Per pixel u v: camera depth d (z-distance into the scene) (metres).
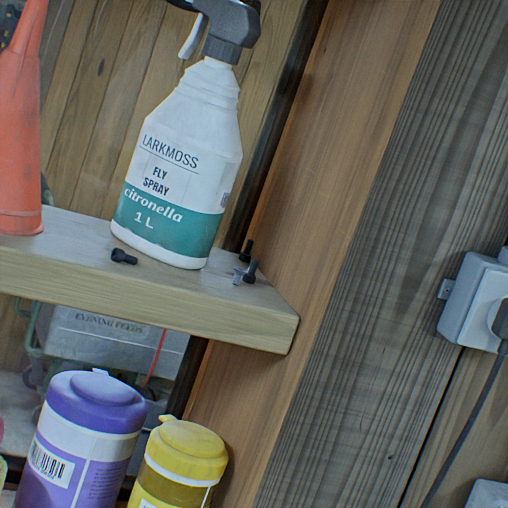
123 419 1.153
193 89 1.091
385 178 1.130
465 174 1.154
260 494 1.207
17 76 1.013
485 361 1.235
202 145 1.075
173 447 1.119
